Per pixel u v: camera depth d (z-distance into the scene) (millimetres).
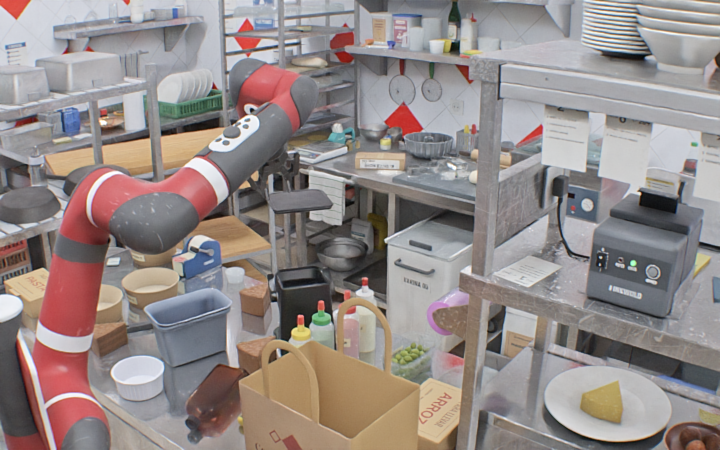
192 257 2293
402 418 1244
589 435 1270
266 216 4182
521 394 1448
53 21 4270
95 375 1734
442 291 3131
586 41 1204
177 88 4701
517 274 1260
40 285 2085
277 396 1383
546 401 1381
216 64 5000
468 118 3818
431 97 3932
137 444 1608
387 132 4009
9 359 985
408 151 3730
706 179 938
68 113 4249
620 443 1272
